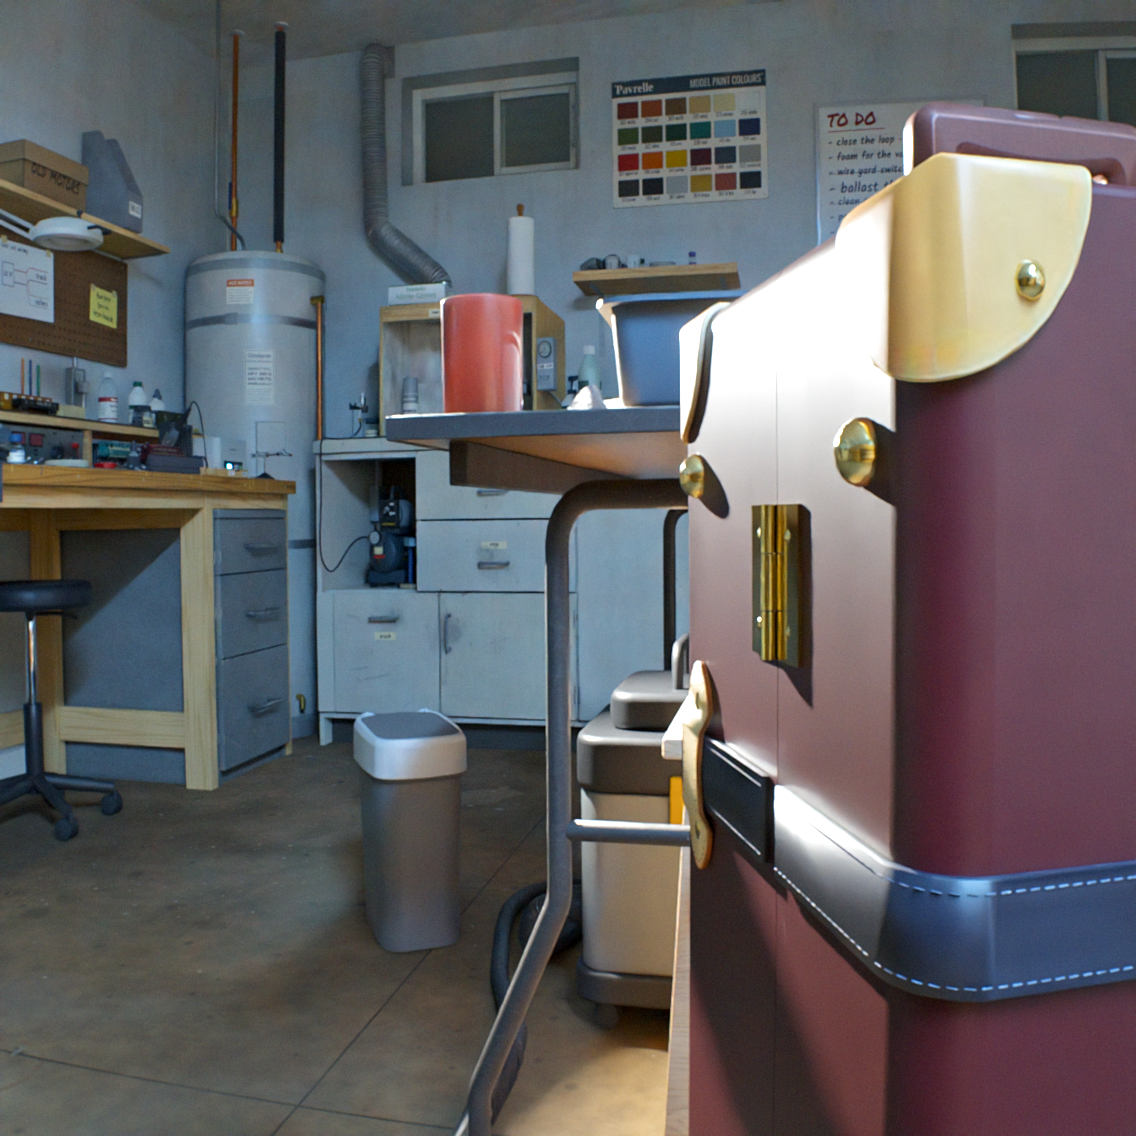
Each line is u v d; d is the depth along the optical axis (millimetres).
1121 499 286
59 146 3317
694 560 509
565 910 1046
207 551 3056
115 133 3613
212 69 4242
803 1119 368
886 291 292
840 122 3798
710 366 477
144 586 3151
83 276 3430
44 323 3242
